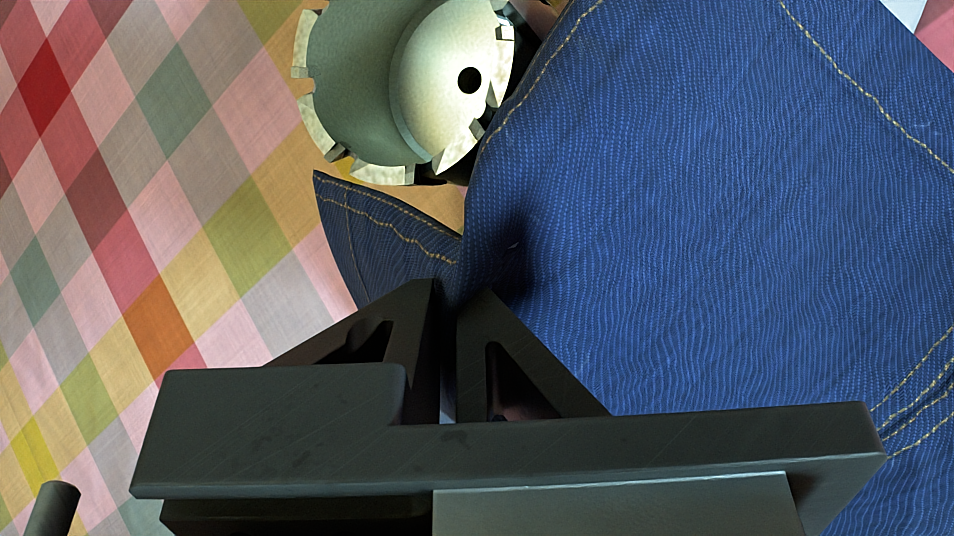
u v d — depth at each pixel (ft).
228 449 0.254
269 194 0.986
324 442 0.255
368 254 0.557
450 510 0.243
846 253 0.578
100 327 1.194
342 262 0.637
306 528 0.276
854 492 0.265
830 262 0.576
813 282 0.572
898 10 0.570
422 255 0.458
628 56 0.480
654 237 0.507
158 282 1.111
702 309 0.539
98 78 1.145
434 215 0.866
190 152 1.053
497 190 0.412
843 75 0.563
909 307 0.577
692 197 0.518
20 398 1.342
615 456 0.245
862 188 0.580
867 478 0.255
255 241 1.005
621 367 0.527
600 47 0.476
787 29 0.539
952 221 0.581
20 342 1.323
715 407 0.571
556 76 0.462
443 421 0.776
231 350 1.046
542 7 0.580
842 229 0.578
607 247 0.487
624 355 0.523
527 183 0.425
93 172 1.169
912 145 0.583
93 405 1.224
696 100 0.507
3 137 1.298
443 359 0.410
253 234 1.006
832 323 0.574
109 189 1.152
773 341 0.565
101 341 1.196
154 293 1.118
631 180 0.485
